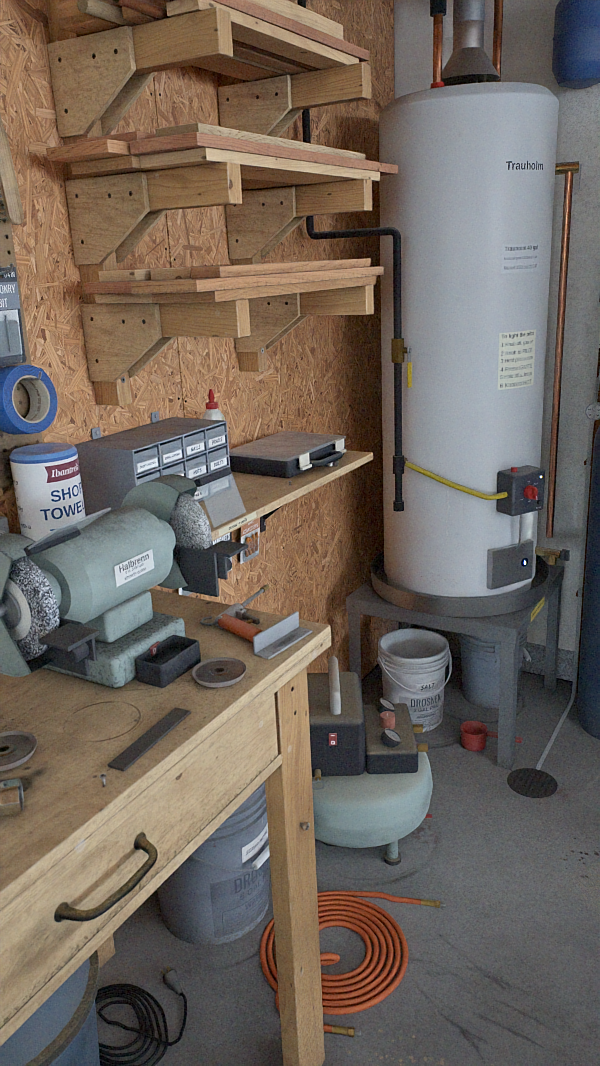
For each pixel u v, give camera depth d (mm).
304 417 2401
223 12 1313
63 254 1557
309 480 1891
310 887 1446
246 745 1202
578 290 2534
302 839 1397
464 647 2758
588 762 2457
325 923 1894
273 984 1744
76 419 1633
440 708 2662
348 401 2628
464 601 2363
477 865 2067
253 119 1859
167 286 1369
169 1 1330
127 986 1768
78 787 943
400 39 2593
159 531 1231
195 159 1345
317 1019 1538
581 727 2636
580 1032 1626
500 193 2074
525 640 2719
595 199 2440
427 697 2605
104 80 1427
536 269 2185
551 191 2182
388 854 2083
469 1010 1680
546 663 2850
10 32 1406
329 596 2676
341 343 2541
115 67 1409
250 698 1140
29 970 877
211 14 1306
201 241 1902
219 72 1746
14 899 808
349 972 1764
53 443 1494
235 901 1839
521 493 2269
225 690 1139
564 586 2826
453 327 2179
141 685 1164
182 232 1841
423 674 2562
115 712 1097
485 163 2049
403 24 2576
